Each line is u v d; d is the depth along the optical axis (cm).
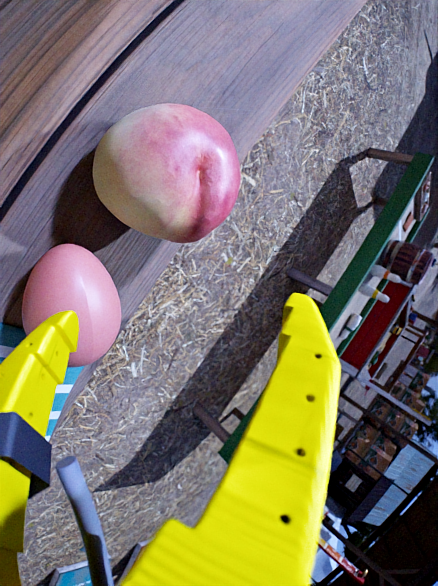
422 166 194.9
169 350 172.0
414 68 222.4
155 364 169.4
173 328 165.7
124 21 14.3
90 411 151.4
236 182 15.9
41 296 14.7
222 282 176.2
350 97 178.3
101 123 16.5
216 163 14.5
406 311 412.1
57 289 14.7
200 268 158.5
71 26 12.9
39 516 160.6
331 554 356.0
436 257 767.8
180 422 218.0
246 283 193.1
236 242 168.3
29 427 5.5
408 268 198.6
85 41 13.7
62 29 12.7
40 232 17.1
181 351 180.0
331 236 246.1
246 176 150.2
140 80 16.7
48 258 15.2
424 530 530.3
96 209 18.8
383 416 1362.3
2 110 12.9
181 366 186.9
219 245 160.2
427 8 196.5
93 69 14.7
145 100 17.5
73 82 14.4
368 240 198.1
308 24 22.5
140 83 16.8
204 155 14.0
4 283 16.9
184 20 16.3
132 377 161.4
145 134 13.0
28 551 168.5
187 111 13.8
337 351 243.8
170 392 192.0
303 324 6.4
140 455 203.4
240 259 177.7
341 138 192.0
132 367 157.9
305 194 192.7
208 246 155.0
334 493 1884.3
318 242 234.8
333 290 198.6
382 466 1115.0
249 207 162.3
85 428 154.4
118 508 219.3
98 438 165.2
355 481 1583.0
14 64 12.2
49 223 17.2
